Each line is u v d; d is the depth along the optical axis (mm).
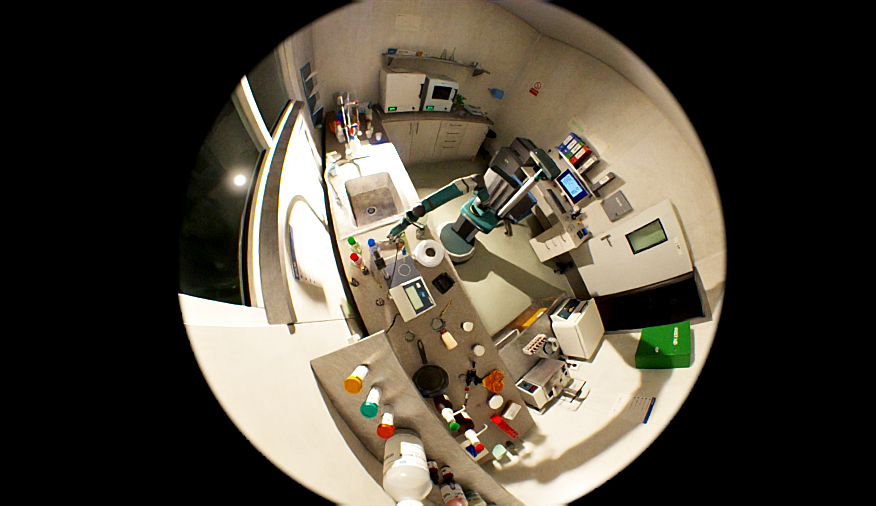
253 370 98
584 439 406
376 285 831
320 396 215
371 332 739
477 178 785
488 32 857
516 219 1925
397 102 1331
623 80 547
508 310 1989
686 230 671
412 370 726
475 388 768
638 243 1350
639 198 1170
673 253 834
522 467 431
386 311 800
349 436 195
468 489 184
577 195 1829
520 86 1758
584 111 1256
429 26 692
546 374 985
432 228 1050
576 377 988
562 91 1311
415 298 813
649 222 1055
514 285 2144
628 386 521
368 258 867
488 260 2160
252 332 134
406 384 307
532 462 439
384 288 839
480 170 2813
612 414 431
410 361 741
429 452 239
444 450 250
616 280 1663
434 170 2478
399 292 788
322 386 242
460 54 1176
